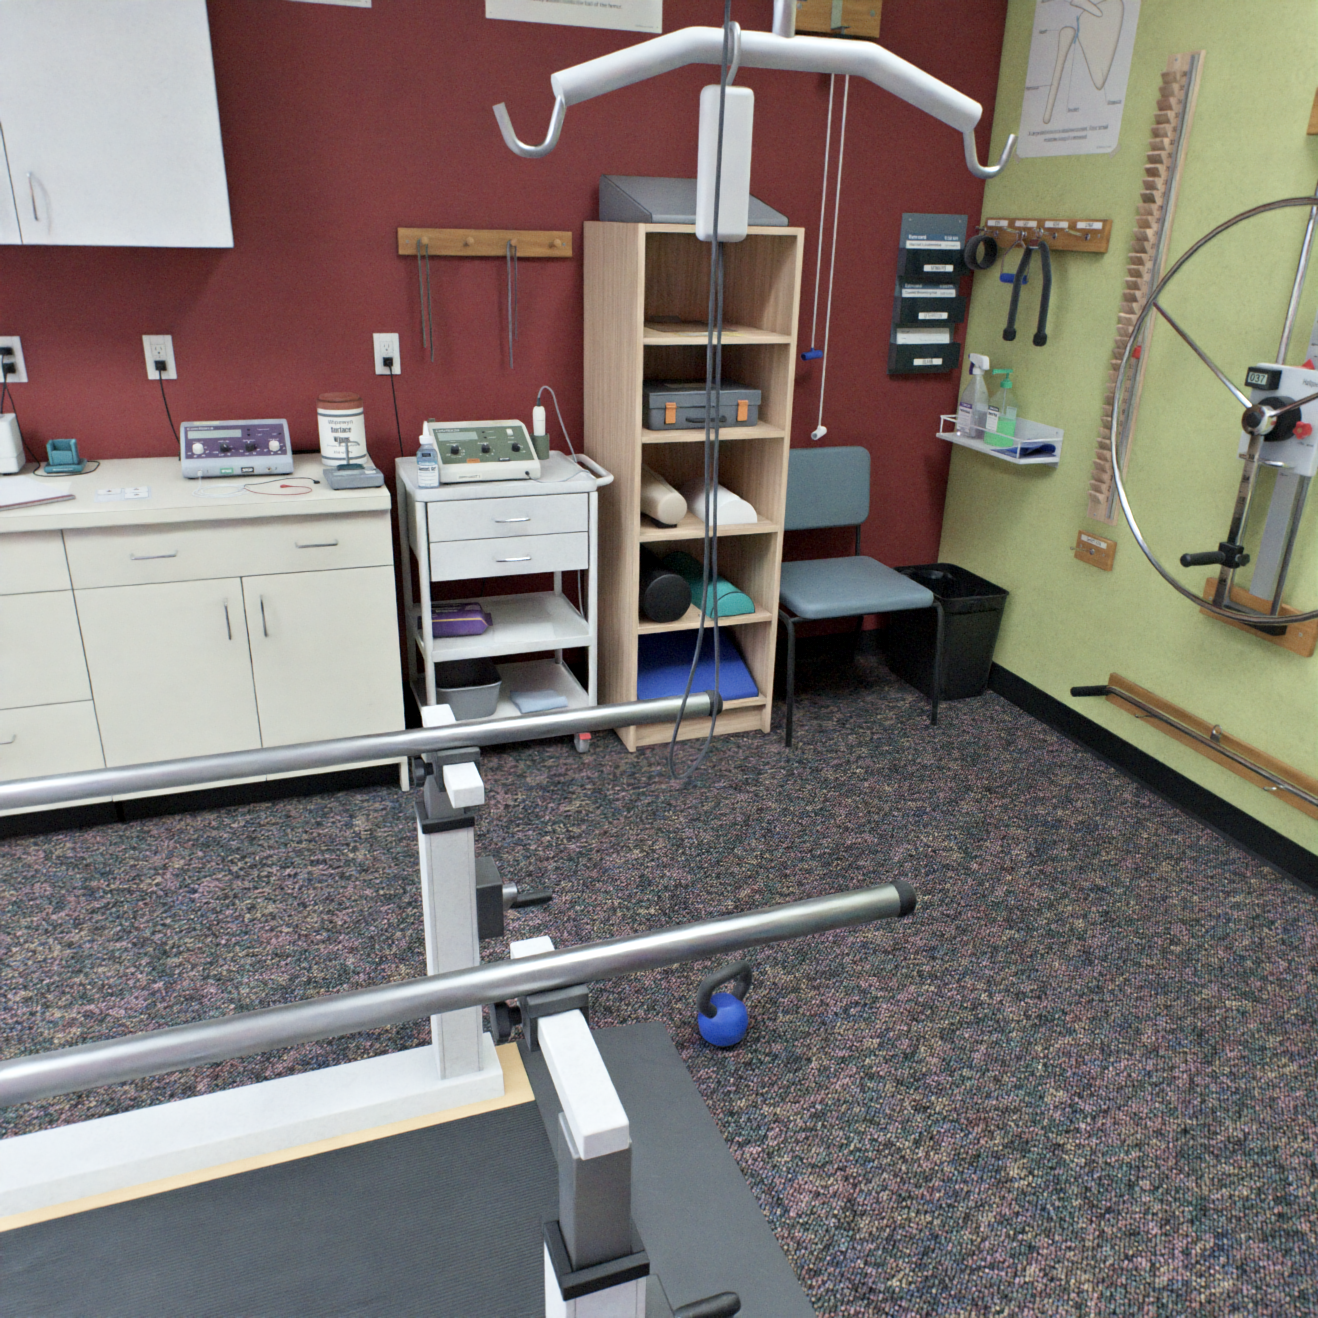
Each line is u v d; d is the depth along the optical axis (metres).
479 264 3.135
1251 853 2.859
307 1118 1.858
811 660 4.033
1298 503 2.565
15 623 2.535
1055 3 3.204
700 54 1.087
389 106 2.911
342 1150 1.840
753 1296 1.638
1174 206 2.868
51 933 2.424
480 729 1.582
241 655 2.744
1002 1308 1.645
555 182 3.126
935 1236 1.759
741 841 2.859
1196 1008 2.292
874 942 2.473
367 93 2.882
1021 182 3.426
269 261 2.946
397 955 2.385
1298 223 2.549
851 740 3.433
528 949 1.182
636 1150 1.877
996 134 3.513
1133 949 2.475
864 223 3.495
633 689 3.244
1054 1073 2.105
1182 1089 2.075
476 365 3.235
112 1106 1.965
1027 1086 2.071
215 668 2.733
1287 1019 2.268
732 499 3.187
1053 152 3.277
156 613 2.636
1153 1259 1.730
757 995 2.294
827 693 3.770
